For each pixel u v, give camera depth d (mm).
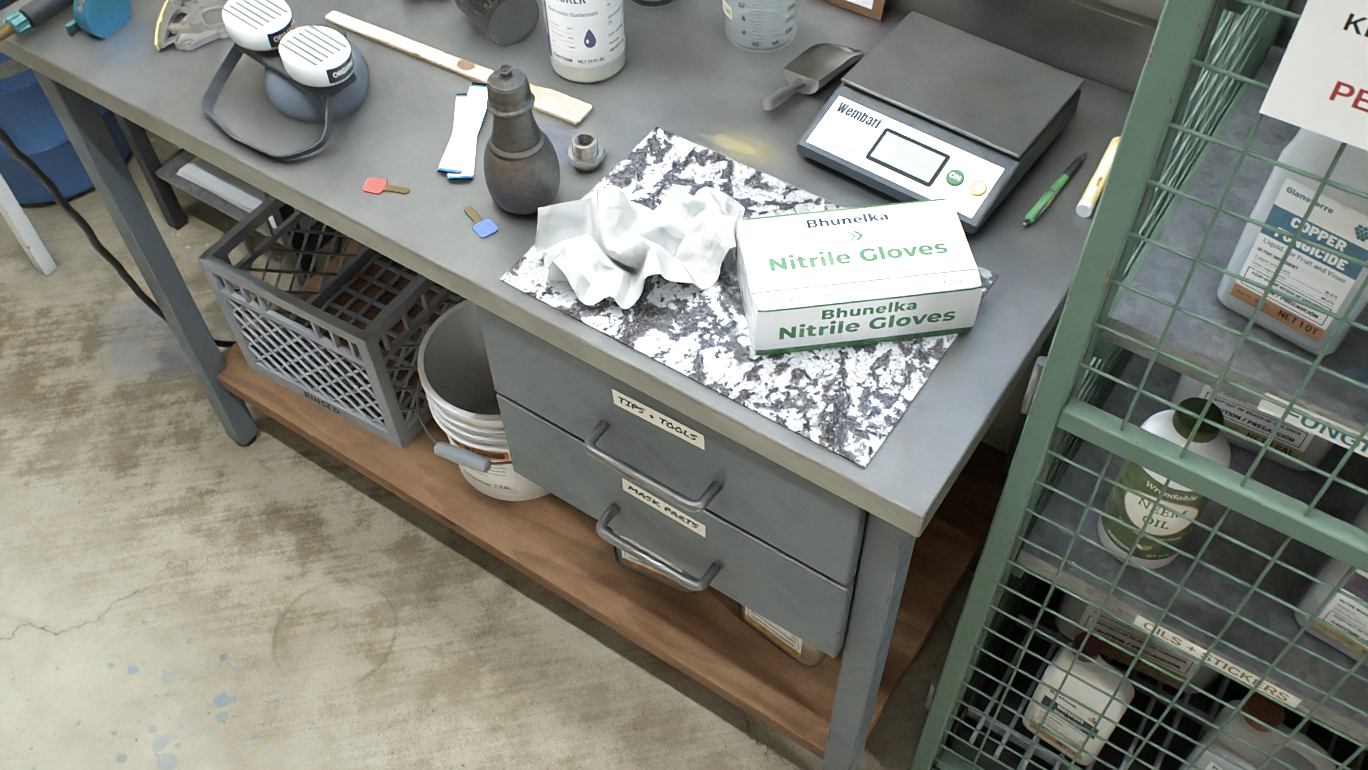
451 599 2011
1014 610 1886
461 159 1334
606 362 1178
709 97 1400
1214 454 1185
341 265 2154
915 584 1793
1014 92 1308
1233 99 1309
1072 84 1315
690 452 1220
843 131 1307
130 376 2313
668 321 1187
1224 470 1007
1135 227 904
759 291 1121
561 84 1418
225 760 1846
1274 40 1249
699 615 1766
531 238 1263
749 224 1176
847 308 1119
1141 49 1347
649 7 1509
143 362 2333
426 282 1821
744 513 1242
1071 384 1028
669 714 1883
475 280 1227
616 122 1375
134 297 2438
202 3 1510
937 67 1337
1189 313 911
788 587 1298
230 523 2107
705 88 1410
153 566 2056
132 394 2286
